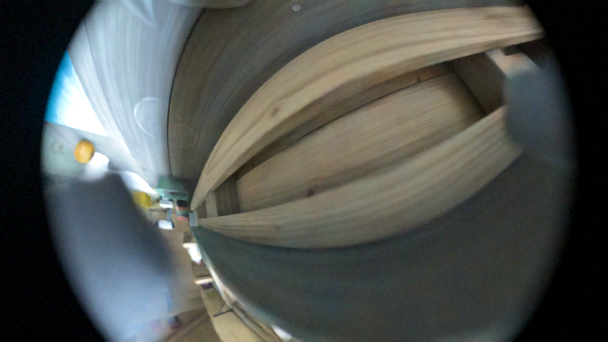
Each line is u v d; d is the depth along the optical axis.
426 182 0.056
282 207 0.116
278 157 0.230
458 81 0.057
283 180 0.216
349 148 0.162
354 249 0.068
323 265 0.057
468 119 0.057
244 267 0.059
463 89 0.054
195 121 0.148
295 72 0.110
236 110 0.174
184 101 0.101
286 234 0.110
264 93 0.135
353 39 0.076
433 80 0.089
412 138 0.116
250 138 0.132
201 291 0.349
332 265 0.054
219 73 0.099
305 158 0.197
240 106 0.170
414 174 0.062
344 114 0.172
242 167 0.304
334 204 0.090
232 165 0.159
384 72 0.067
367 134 0.150
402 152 0.123
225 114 0.171
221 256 0.075
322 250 0.084
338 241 0.083
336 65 0.083
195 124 0.153
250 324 0.184
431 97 0.096
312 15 0.062
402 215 0.062
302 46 0.104
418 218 0.055
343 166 0.163
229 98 0.145
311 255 0.078
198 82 0.091
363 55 0.070
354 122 0.162
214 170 0.210
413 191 0.060
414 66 0.055
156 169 0.181
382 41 0.059
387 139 0.135
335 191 0.092
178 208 0.380
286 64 0.125
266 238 0.125
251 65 0.110
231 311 0.269
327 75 0.087
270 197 0.229
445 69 0.068
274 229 0.119
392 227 0.064
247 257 0.081
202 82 0.095
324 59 0.092
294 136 0.216
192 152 0.217
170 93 0.072
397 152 0.126
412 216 0.058
